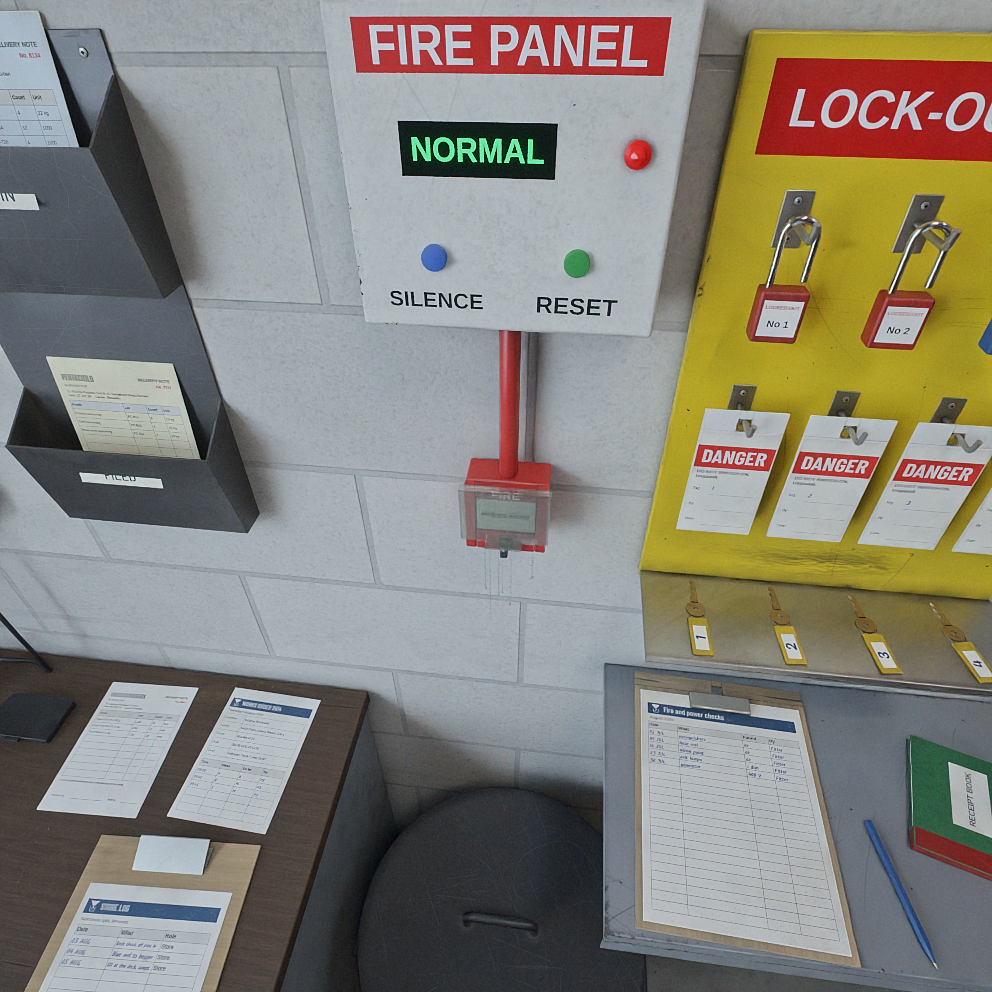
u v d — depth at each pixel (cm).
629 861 71.1
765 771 78.5
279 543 83.7
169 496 73.3
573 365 61.3
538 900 97.0
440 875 99.8
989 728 83.0
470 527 68.0
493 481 66.9
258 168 53.1
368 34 40.2
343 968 105.4
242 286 60.3
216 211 55.9
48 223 53.3
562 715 102.0
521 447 68.4
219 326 63.5
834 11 41.8
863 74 42.8
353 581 86.8
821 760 79.9
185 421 70.7
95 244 54.3
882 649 67.0
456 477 72.4
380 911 96.0
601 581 80.5
